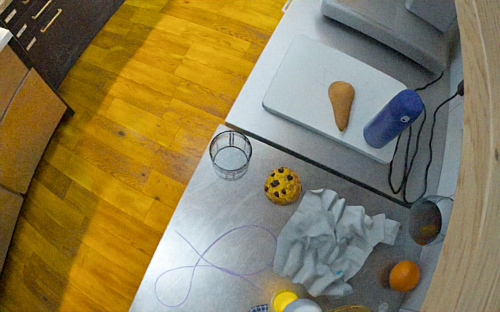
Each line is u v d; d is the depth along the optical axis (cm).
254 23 194.7
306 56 79.9
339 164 73.3
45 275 134.7
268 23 195.6
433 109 81.0
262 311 61.2
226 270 63.8
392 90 79.2
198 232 66.1
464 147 12.9
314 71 78.6
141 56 181.1
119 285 140.0
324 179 71.9
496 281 8.4
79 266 140.1
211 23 192.4
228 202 68.6
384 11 79.6
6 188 120.8
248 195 69.4
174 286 62.0
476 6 13.8
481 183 10.3
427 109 80.8
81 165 157.4
